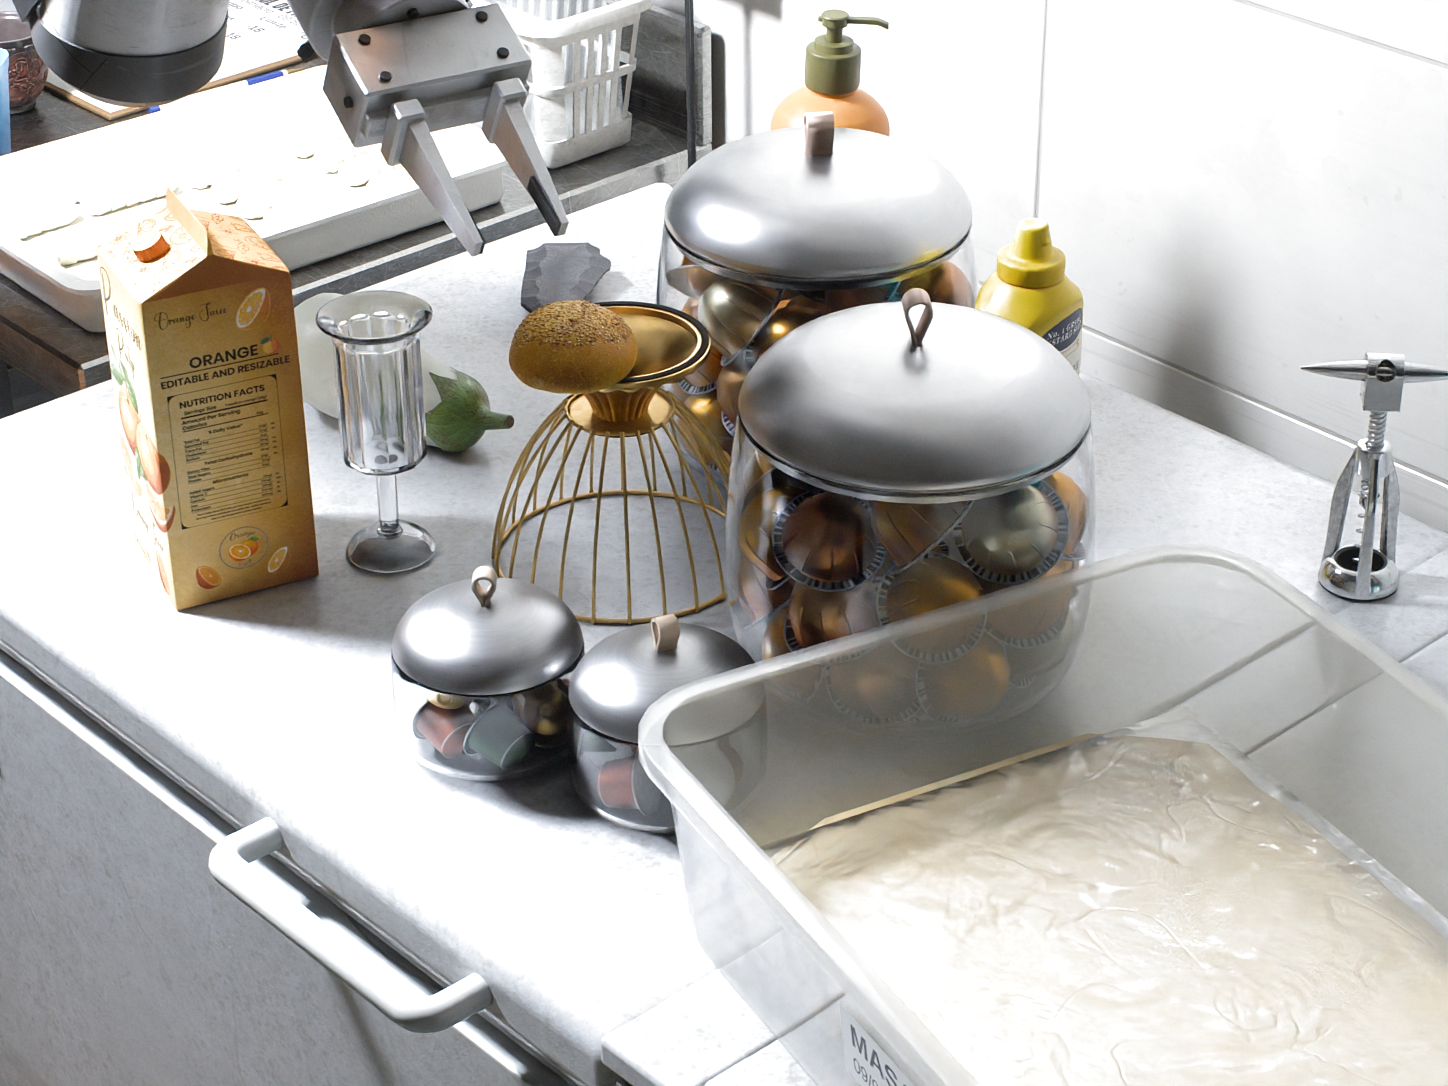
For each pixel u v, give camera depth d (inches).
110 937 70.28
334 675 64.90
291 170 90.35
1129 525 70.46
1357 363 65.18
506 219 89.05
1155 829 56.36
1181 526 70.40
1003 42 83.23
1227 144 78.28
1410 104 73.30
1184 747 59.07
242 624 66.78
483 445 74.17
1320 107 75.47
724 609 67.22
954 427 58.89
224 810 63.03
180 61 59.62
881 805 57.10
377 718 63.40
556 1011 55.28
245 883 59.52
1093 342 84.73
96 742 67.14
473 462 73.39
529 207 89.62
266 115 94.05
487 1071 57.96
